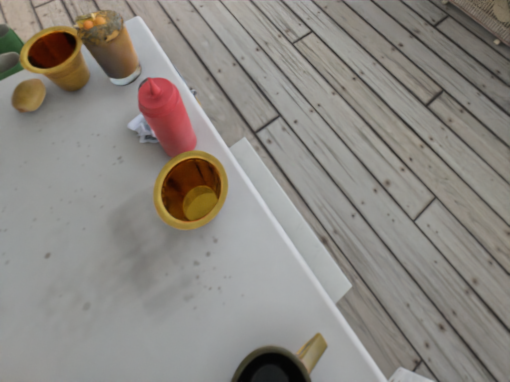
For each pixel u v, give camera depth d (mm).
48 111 591
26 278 446
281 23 1834
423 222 1276
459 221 1282
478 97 1612
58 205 502
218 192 490
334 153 1420
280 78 1628
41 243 472
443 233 1255
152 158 551
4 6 1820
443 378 1011
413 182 1363
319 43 1764
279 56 1704
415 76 1668
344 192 1330
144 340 415
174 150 521
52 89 616
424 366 1027
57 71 550
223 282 456
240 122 1486
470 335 1076
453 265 1194
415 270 1181
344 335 427
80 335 414
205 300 443
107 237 481
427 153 1438
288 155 1408
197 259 470
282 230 500
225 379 397
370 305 1116
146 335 418
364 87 1619
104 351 407
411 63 1714
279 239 490
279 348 360
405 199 1323
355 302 1119
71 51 618
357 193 1329
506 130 1516
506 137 1495
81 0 1871
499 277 1176
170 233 488
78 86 611
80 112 592
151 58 667
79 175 529
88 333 416
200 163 473
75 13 1813
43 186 517
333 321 435
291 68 1665
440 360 1037
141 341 414
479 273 1182
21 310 426
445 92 1621
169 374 397
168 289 448
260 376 395
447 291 1147
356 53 1736
